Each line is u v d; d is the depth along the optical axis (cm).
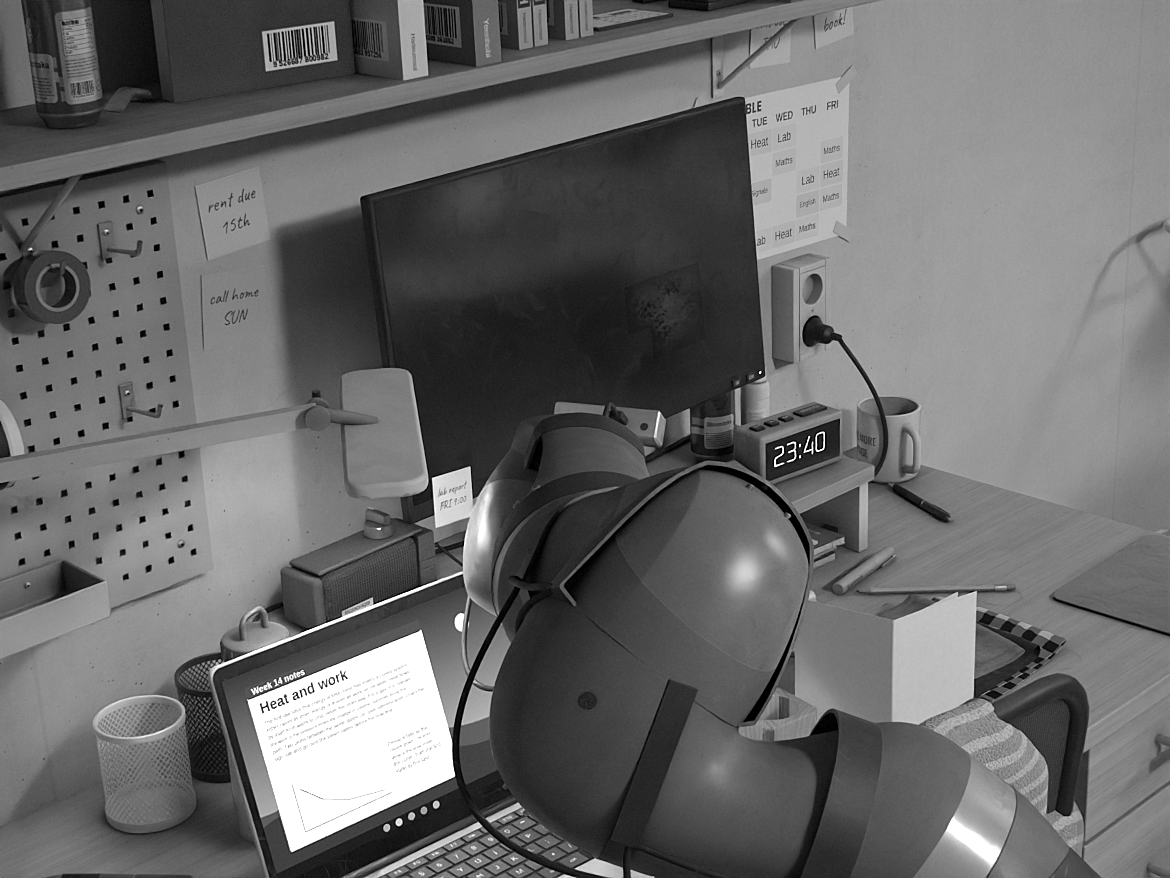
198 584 195.6
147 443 156.5
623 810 110.4
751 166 239.0
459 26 179.5
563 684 110.2
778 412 253.9
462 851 173.9
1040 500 245.6
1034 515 241.4
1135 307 310.8
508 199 194.6
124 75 177.1
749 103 236.2
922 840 110.2
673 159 210.9
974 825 111.2
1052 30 277.4
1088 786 201.6
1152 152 303.7
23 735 185.4
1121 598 218.3
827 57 244.6
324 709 170.1
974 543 234.4
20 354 174.3
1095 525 237.9
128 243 179.4
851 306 259.5
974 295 278.9
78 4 157.5
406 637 175.6
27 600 180.1
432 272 188.8
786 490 224.3
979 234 276.3
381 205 183.2
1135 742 206.6
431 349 190.1
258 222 190.5
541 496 134.8
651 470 231.5
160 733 179.3
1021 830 112.5
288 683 168.1
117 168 178.5
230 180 187.2
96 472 182.5
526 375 199.8
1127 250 305.2
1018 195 280.9
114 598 187.1
